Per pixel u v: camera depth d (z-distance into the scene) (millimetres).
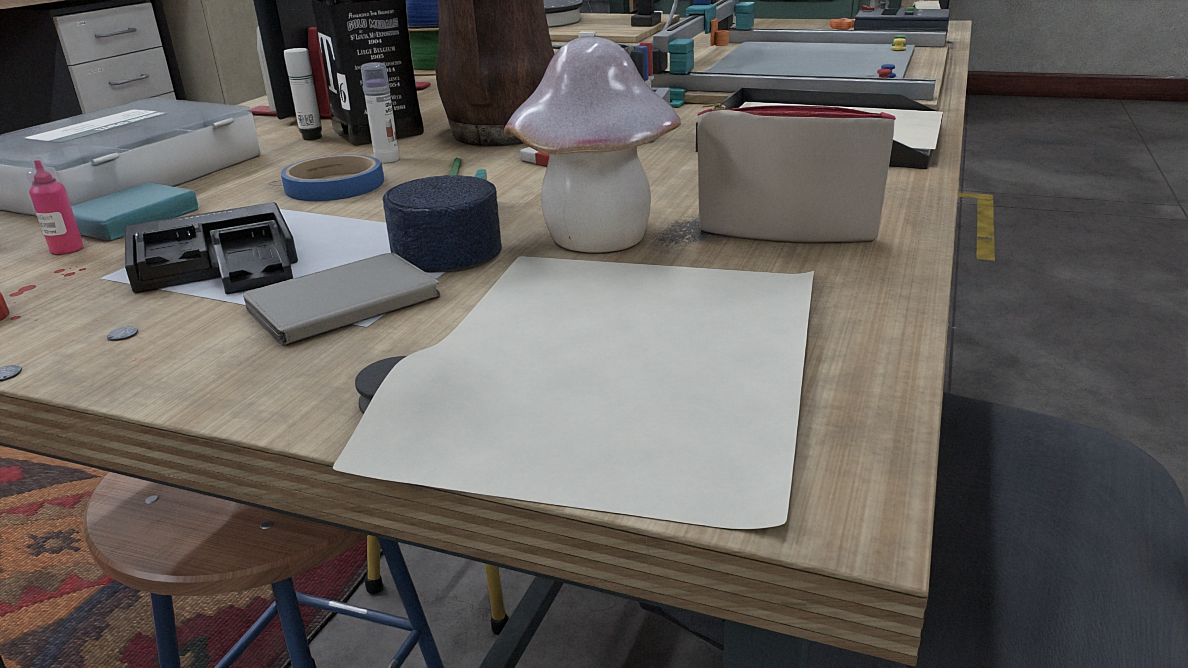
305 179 798
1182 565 750
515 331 549
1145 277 2366
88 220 722
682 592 388
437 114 1087
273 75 1042
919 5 1466
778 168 631
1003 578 713
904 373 489
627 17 1700
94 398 497
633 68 623
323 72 1062
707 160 662
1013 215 2818
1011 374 1944
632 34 1513
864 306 565
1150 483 835
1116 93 4096
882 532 372
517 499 401
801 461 419
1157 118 3785
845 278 605
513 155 911
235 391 498
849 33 1329
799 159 623
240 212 710
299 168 846
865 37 1323
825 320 550
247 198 813
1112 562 731
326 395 490
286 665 1281
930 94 1001
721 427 446
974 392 1883
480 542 421
